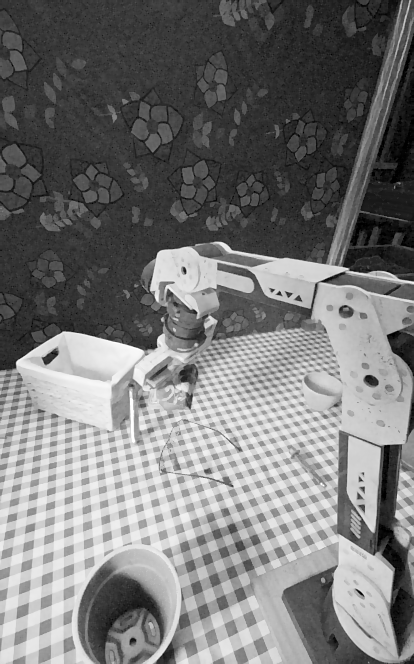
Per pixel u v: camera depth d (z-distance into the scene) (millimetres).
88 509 575
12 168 698
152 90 719
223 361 1003
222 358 1018
